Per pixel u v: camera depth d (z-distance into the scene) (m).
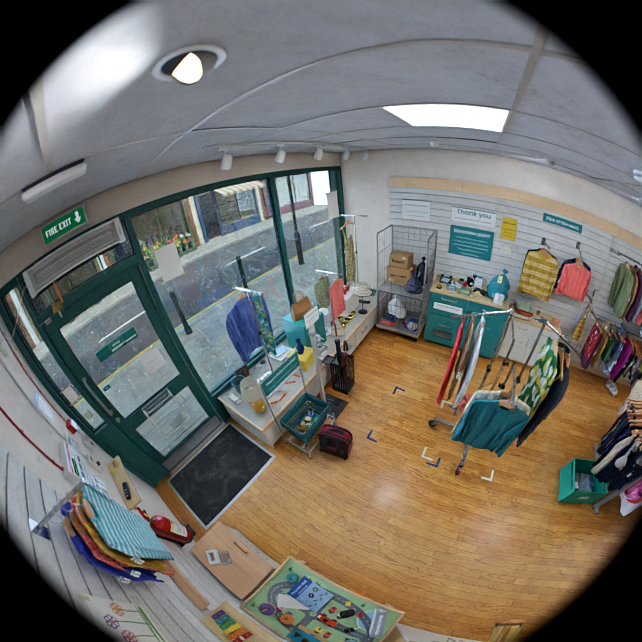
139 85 0.234
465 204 2.585
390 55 0.316
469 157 2.209
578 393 2.085
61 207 0.780
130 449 1.723
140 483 1.687
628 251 1.195
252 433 2.600
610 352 1.745
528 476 1.576
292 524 1.726
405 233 3.334
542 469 1.562
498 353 2.957
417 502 1.746
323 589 0.923
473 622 0.575
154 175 1.382
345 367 2.663
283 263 2.996
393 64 0.365
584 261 1.816
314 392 2.839
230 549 1.237
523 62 0.158
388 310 4.082
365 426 2.540
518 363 2.842
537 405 1.264
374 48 0.285
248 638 0.386
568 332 2.371
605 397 1.797
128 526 0.548
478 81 0.350
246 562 1.157
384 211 3.345
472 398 1.477
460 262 3.058
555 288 2.288
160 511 1.525
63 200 0.706
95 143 0.383
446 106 0.665
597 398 1.864
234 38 0.201
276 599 0.875
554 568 0.617
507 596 0.652
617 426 0.882
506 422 1.281
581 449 1.478
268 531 1.670
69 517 0.324
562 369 1.109
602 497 0.849
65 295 1.093
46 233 0.803
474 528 1.376
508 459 1.820
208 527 1.666
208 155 1.433
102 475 1.075
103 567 0.284
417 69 0.374
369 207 3.444
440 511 1.618
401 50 0.283
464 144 1.674
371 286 4.139
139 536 0.554
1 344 0.522
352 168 3.213
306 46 0.279
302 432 2.301
